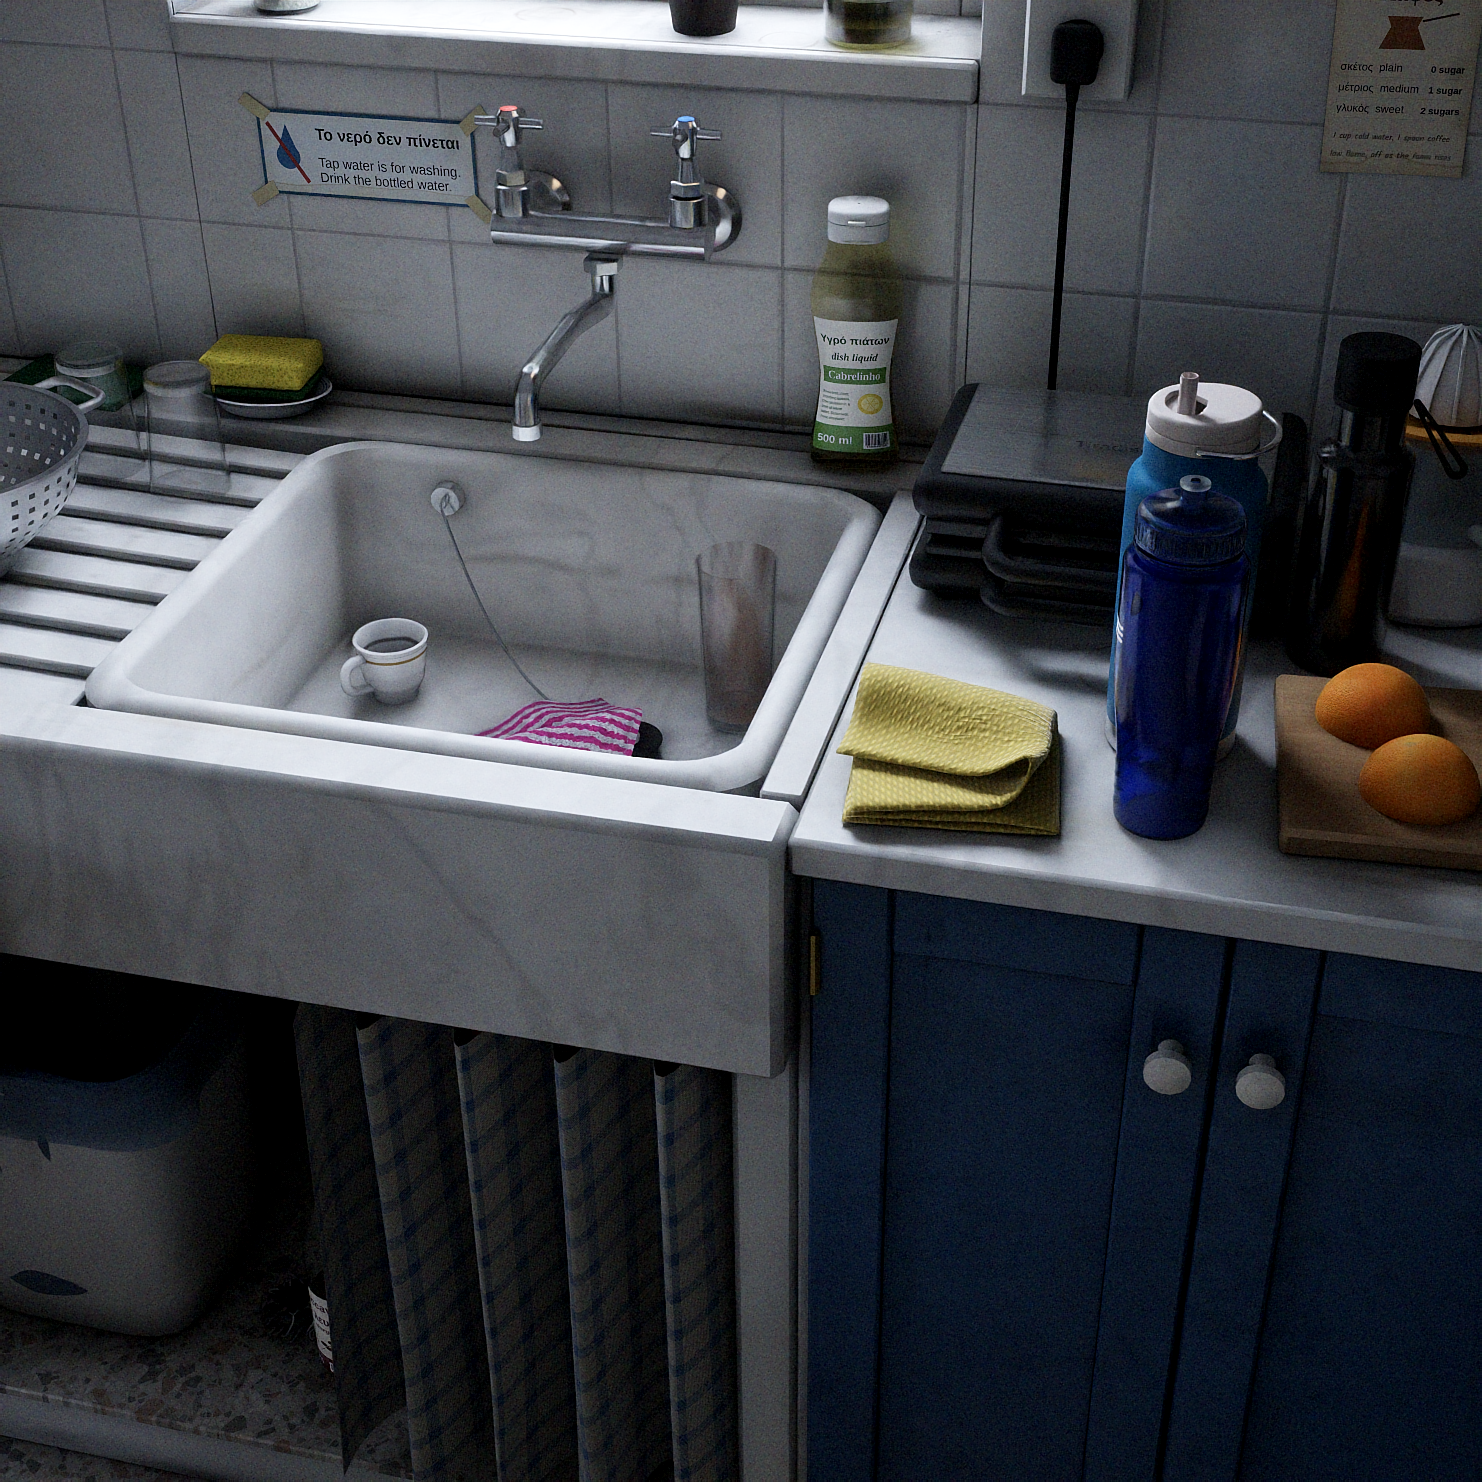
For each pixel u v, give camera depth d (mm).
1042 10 1648
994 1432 1681
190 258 1993
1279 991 1389
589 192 1862
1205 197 1733
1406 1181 1452
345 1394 1878
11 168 1991
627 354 1934
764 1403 1750
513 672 1931
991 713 1456
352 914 1518
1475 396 1571
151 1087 1906
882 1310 1641
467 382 1989
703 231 1780
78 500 1863
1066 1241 1558
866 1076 1514
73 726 1529
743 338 1897
